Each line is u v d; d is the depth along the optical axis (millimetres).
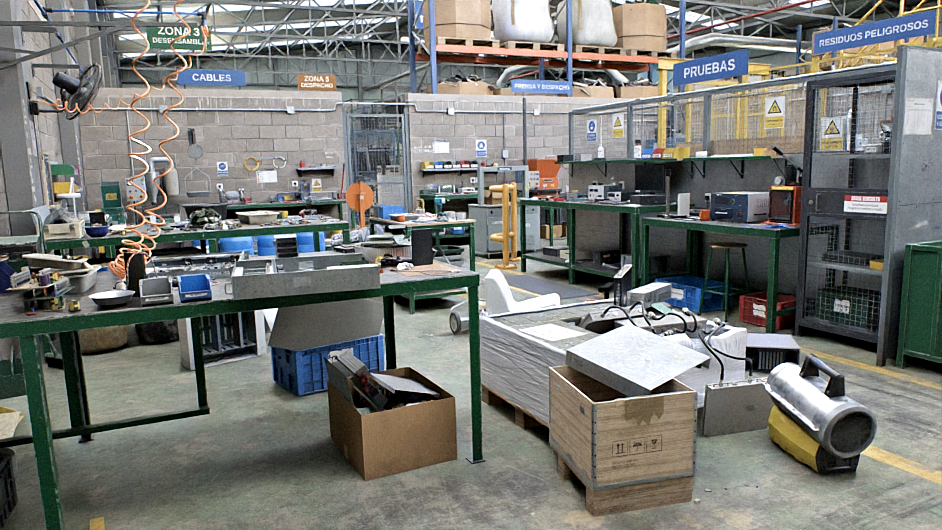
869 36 6737
